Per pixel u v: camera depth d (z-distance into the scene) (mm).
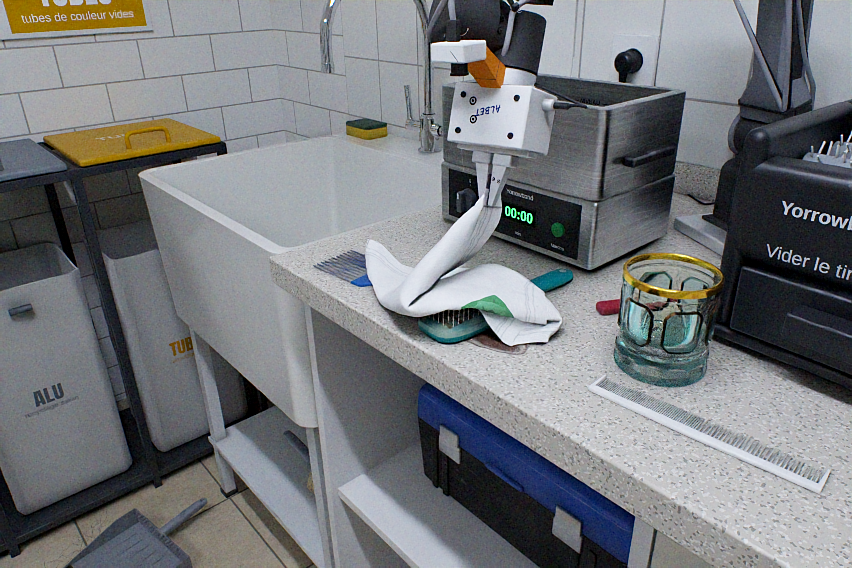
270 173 1506
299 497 1428
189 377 1742
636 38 1031
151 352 1646
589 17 1093
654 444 497
